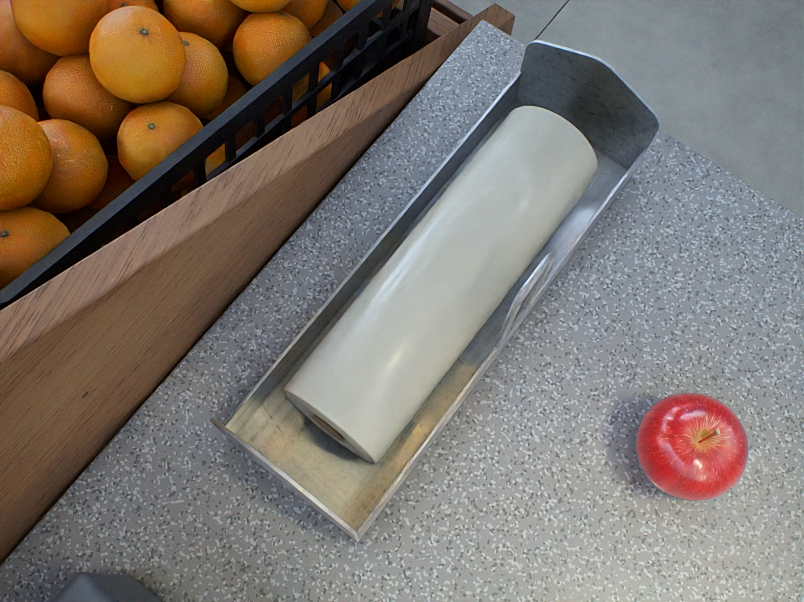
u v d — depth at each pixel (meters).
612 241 0.719
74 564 0.623
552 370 0.679
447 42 0.819
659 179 0.740
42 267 0.583
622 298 0.701
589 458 0.655
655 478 0.606
